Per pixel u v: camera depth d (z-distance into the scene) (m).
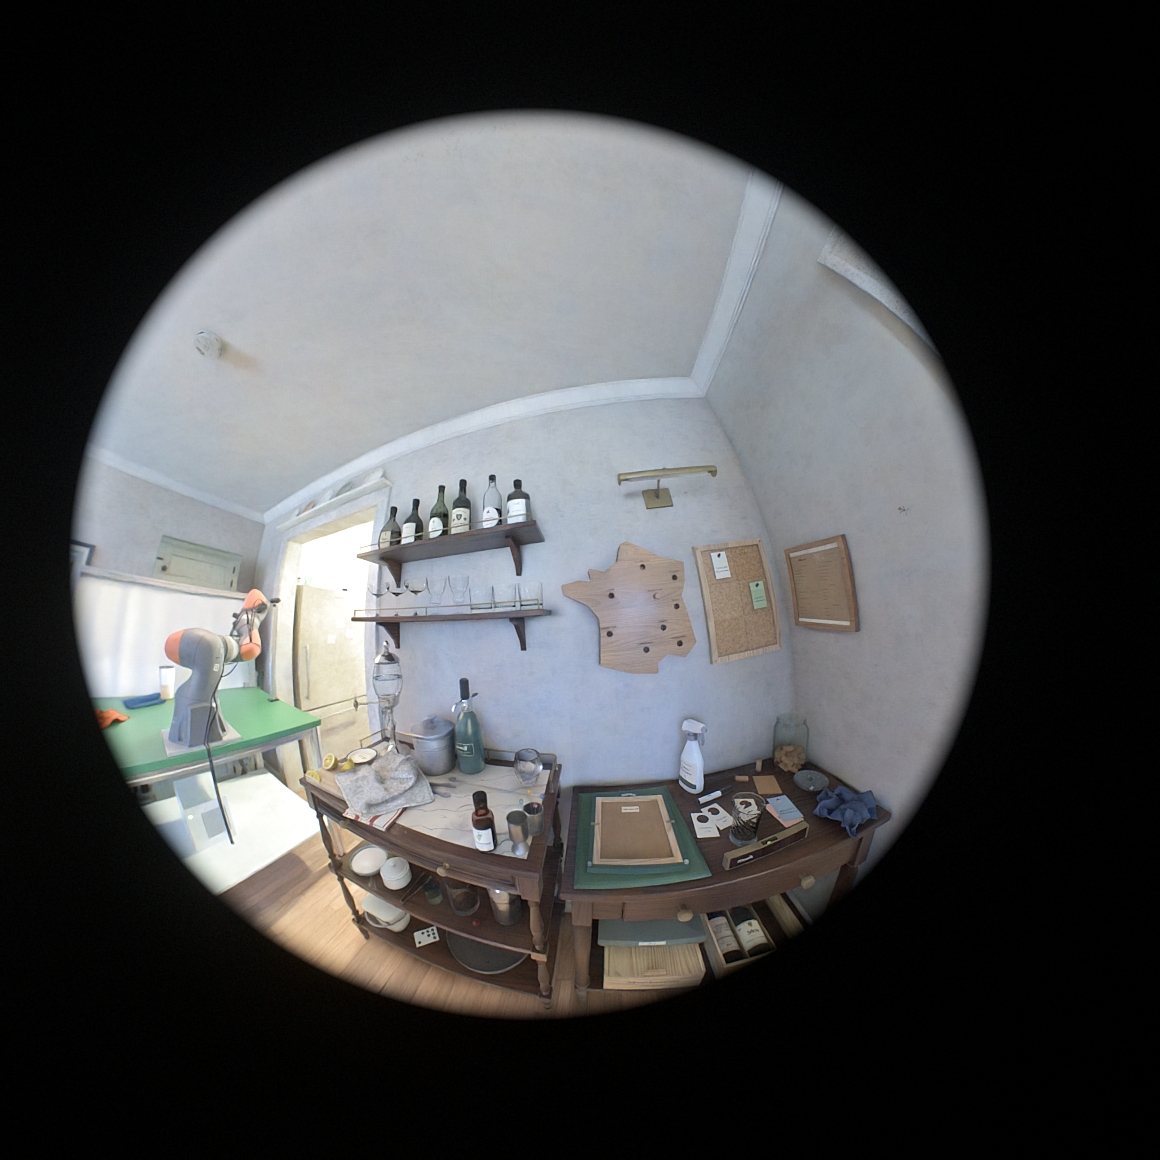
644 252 0.361
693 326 0.575
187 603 0.694
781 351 0.369
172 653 0.335
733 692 0.583
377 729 0.822
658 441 0.847
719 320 0.509
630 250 0.363
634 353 0.738
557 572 0.822
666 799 0.450
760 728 0.520
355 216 0.197
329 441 1.015
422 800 0.445
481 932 0.227
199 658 0.408
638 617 0.694
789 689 0.522
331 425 0.916
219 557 0.993
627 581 0.727
